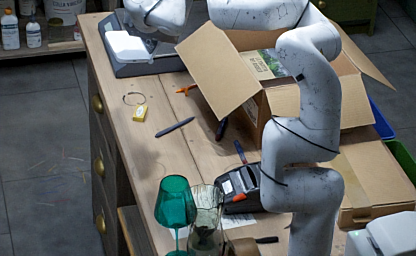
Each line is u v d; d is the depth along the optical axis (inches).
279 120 82.68
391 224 91.50
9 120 168.17
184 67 119.29
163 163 105.24
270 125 82.56
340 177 84.12
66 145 163.19
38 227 146.94
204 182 102.95
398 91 179.83
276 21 83.47
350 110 104.90
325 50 82.89
